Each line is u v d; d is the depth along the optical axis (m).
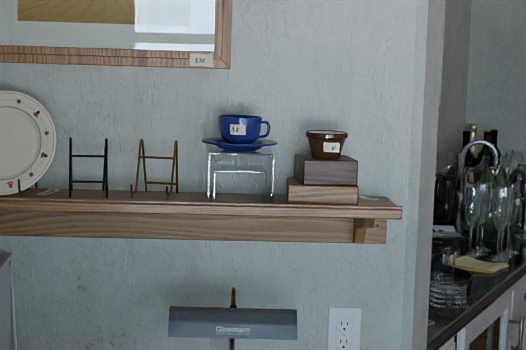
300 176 2.402
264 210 2.341
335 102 2.513
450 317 2.995
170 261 2.536
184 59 2.463
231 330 2.234
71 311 2.538
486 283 3.423
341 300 2.567
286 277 2.554
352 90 2.512
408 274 2.563
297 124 2.515
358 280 2.563
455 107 5.145
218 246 2.538
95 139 2.496
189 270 2.541
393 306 2.574
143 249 2.530
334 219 2.528
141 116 2.495
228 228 2.518
